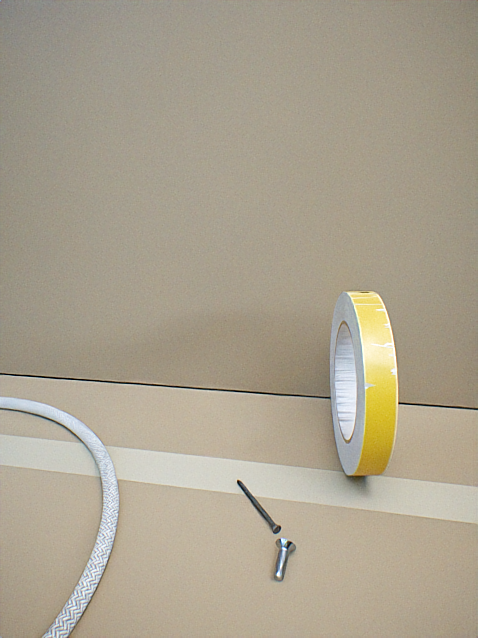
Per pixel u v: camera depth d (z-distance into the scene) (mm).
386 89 304
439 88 298
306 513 291
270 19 299
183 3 304
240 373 413
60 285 409
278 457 338
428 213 330
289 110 319
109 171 359
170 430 371
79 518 292
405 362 380
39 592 248
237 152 336
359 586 245
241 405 400
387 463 271
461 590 242
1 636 227
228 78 318
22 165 370
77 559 265
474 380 376
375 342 261
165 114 334
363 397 257
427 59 293
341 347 346
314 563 258
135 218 371
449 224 331
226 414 389
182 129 337
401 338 372
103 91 336
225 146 336
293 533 277
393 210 333
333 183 333
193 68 319
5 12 326
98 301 408
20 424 385
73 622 226
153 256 381
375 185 329
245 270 372
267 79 314
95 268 396
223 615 233
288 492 307
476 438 351
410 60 295
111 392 425
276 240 358
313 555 263
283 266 365
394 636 222
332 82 307
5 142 364
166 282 389
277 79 313
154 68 323
